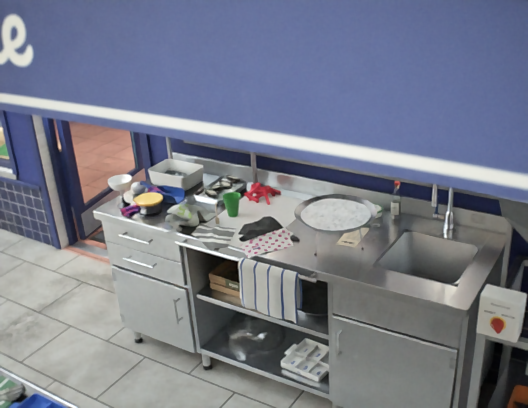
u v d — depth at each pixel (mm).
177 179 3456
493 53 435
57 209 4701
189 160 3704
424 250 2967
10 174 4743
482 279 2581
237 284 3204
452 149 482
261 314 3109
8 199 4923
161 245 3201
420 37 458
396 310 2639
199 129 603
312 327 2997
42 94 701
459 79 456
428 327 2590
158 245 3213
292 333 3501
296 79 527
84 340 3809
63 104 689
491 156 468
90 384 3458
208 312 3422
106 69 633
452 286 2552
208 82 575
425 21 451
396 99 488
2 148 5134
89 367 3586
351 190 3223
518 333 2327
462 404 2766
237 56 547
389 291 2567
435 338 2595
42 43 667
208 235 2996
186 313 3320
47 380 3498
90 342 3790
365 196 3195
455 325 2518
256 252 2865
